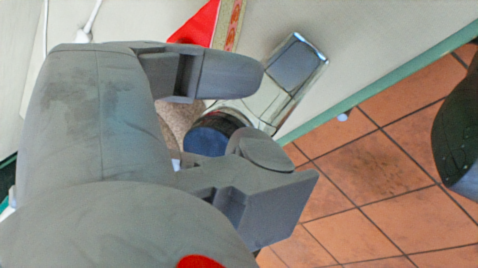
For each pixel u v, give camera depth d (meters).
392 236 1.159
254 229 0.094
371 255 1.255
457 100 0.465
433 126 0.497
